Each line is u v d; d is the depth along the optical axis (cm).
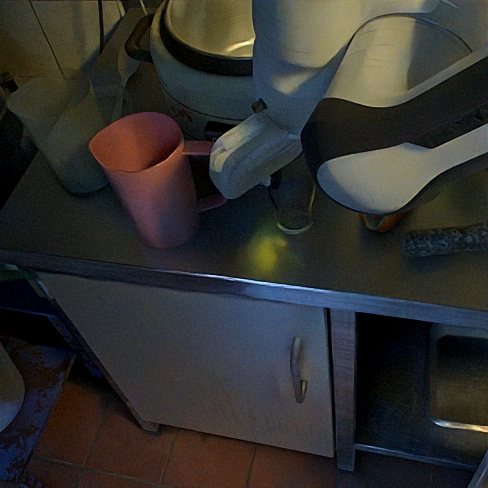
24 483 130.8
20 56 136.9
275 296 74.2
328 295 71.1
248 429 120.8
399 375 125.9
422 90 33.0
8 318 173.2
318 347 85.3
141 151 75.7
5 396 129.3
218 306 82.6
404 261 71.4
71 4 122.1
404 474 132.6
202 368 101.4
